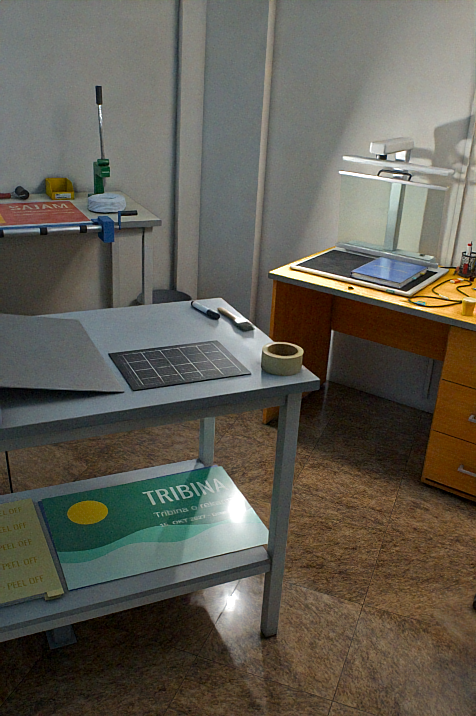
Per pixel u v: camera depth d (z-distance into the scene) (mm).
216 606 2202
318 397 3570
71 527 2040
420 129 3079
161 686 1912
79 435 1566
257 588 2287
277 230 3652
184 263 3903
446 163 3062
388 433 3271
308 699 1900
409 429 3317
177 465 2378
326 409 3456
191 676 1949
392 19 2996
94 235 3044
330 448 3120
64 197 3371
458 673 2006
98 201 3133
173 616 2153
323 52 3215
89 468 2868
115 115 3494
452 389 2666
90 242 3696
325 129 3329
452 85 2945
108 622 2114
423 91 3020
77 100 3391
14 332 1794
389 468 2996
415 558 2466
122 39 3365
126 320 2031
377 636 2123
